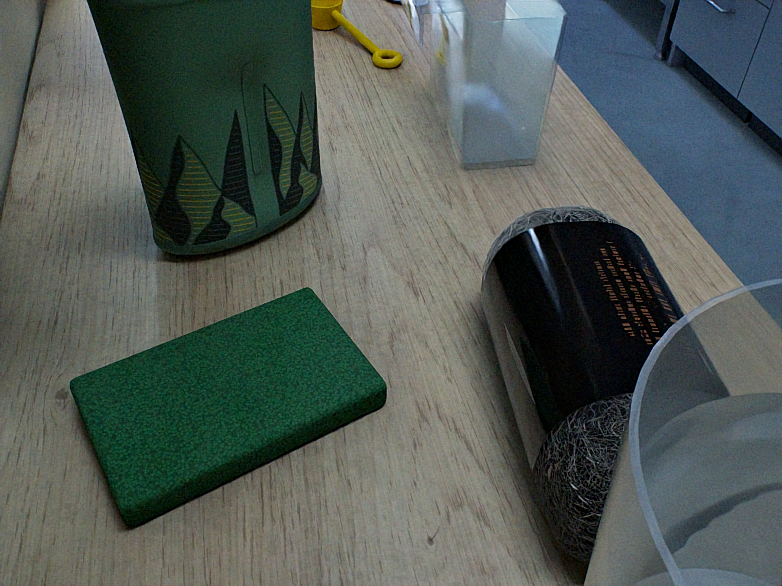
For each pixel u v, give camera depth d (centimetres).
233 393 38.4
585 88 242.0
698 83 244.9
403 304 45.9
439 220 51.9
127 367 39.5
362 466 37.5
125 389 38.5
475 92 64.9
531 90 65.3
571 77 247.2
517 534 34.9
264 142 46.0
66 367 41.9
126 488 34.4
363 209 52.7
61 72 66.2
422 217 52.1
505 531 35.0
